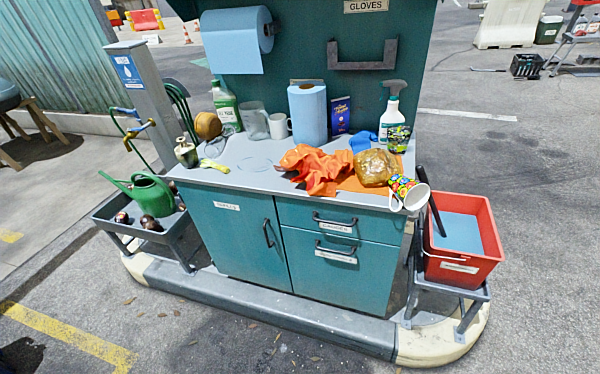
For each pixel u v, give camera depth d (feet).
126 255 5.822
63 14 8.911
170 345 4.818
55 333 5.208
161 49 28.167
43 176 9.967
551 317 4.547
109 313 5.421
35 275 6.373
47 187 9.345
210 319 5.115
